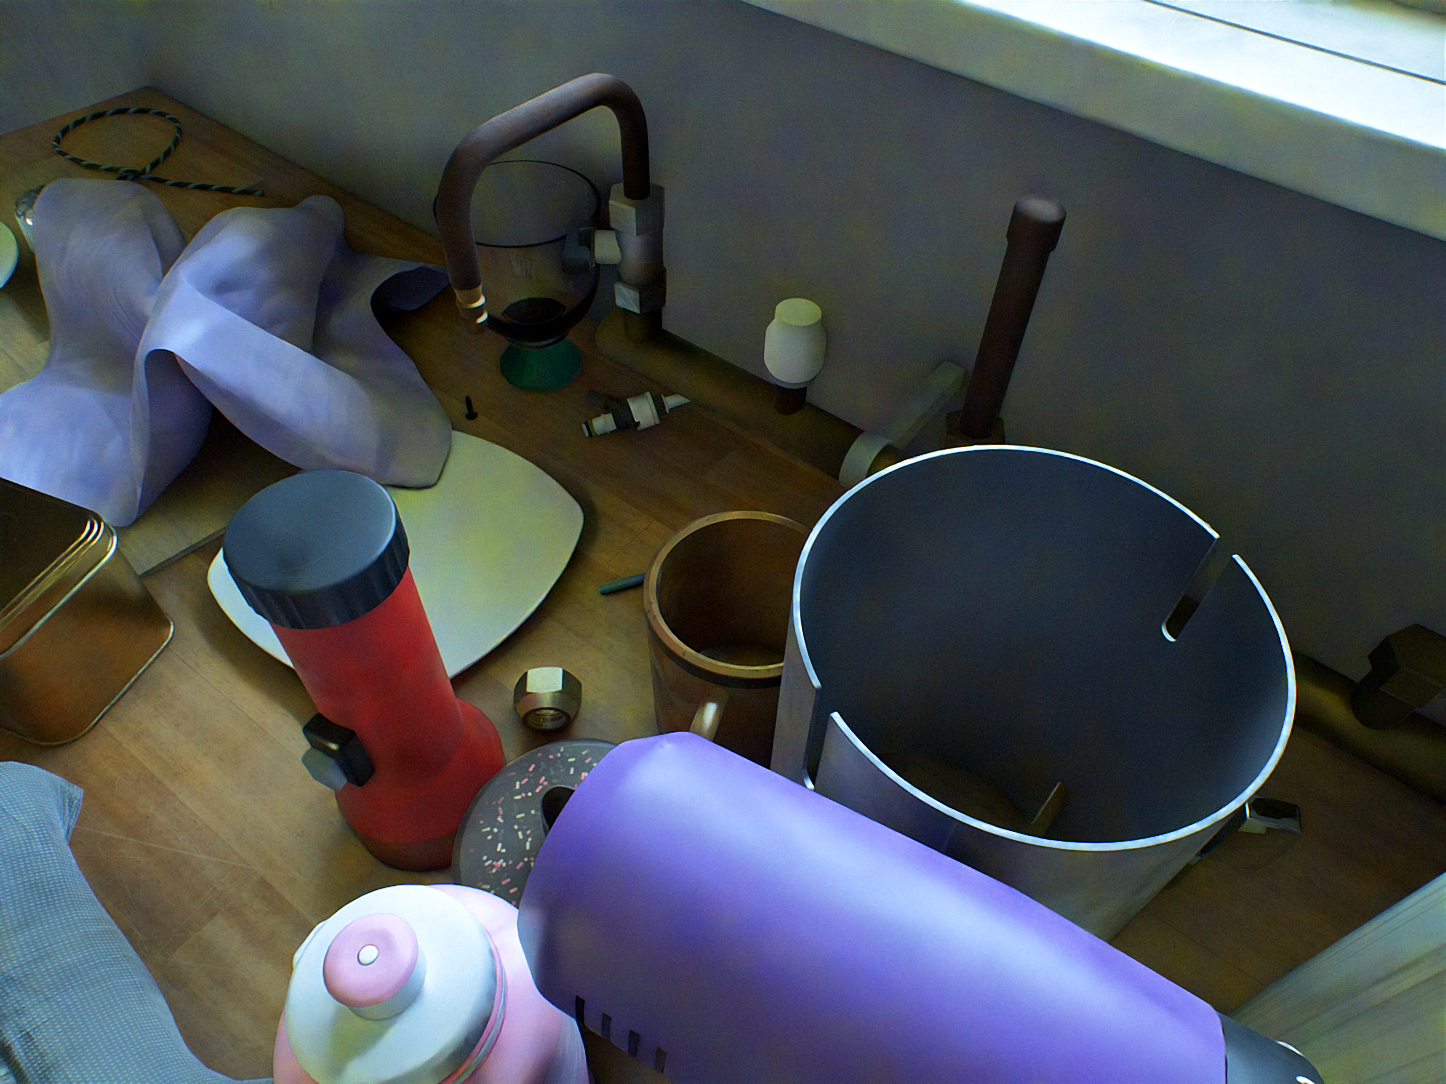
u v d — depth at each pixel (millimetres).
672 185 533
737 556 426
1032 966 168
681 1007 170
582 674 466
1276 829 356
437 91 605
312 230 579
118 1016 322
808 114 453
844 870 177
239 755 429
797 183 482
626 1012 175
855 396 548
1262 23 331
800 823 185
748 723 384
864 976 165
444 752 365
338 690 311
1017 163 407
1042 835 424
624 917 174
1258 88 297
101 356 587
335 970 192
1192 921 402
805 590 284
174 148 757
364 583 280
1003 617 359
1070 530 316
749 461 567
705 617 451
